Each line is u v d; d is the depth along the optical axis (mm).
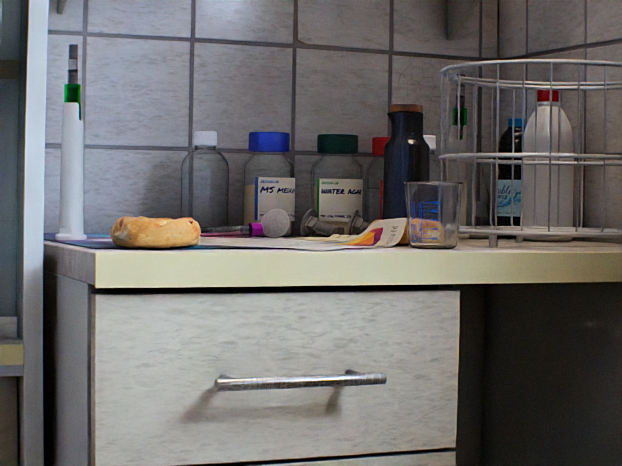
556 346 1763
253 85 1799
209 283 1194
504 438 1886
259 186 1699
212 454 1214
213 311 1209
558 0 1794
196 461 1208
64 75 1696
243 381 1177
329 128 1846
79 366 1212
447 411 1309
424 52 1900
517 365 1855
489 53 1942
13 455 1314
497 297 1908
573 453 1721
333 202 1727
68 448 1262
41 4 1283
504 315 1890
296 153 1829
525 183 1697
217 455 1216
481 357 1941
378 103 1874
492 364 1920
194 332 1203
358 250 1295
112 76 1721
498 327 1905
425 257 1279
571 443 1726
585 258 1353
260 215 1700
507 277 1316
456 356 1311
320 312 1251
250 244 1351
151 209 1749
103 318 1169
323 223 1692
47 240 1434
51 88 1690
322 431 1257
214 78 1777
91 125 1713
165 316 1191
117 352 1175
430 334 1298
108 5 1714
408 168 1577
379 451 1281
